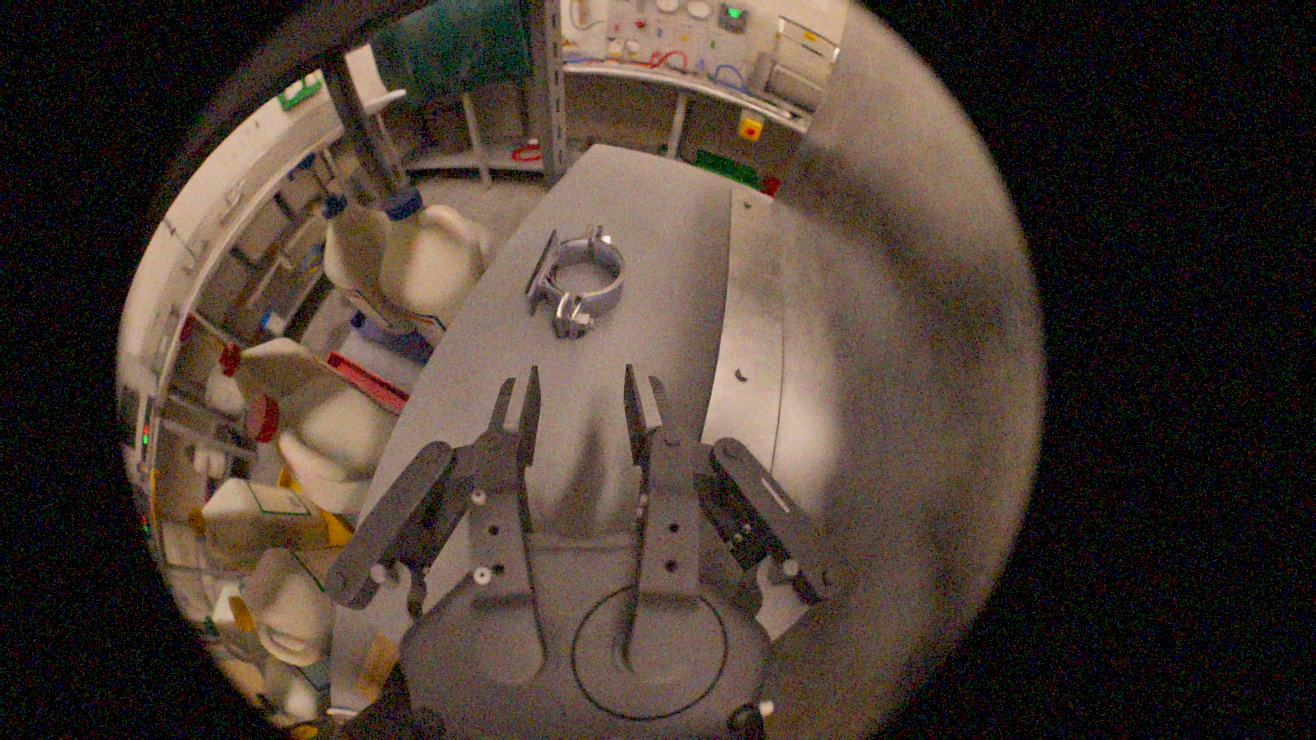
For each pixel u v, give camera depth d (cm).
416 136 180.8
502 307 23.8
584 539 17.0
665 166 33.9
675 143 105.6
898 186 6.8
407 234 25.7
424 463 7.3
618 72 75.3
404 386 45.9
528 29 17.4
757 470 6.9
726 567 15.5
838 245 14.7
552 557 5.5
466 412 20.3
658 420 8.8
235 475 88.8
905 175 5.8
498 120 169.5
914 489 5.3
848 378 12.3
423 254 27.2
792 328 20.9
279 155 69.5
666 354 22.1
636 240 27.0
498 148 166.5
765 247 27.0
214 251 52.3
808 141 18.5
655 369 21.6
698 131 136.2
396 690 8.5
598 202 29.5
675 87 74.7
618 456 19.1
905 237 7.3
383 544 5.1
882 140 6.7
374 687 9.0
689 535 5.2
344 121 24.5
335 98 19.0
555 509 17.8
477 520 5.6
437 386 21.0
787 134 73.7
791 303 22.0
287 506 27.7
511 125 172.9
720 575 15.3
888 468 7.3
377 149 34.3
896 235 8.1
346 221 28.3
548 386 21.1
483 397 20.7
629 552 5.5
